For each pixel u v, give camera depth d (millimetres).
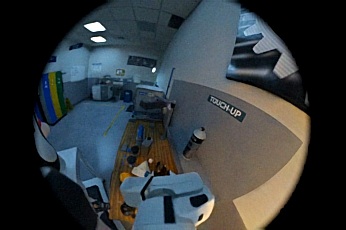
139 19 819
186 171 347
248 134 196
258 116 164
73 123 1423
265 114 140
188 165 381
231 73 241
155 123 1260
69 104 1655
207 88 416
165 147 888
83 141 1230
